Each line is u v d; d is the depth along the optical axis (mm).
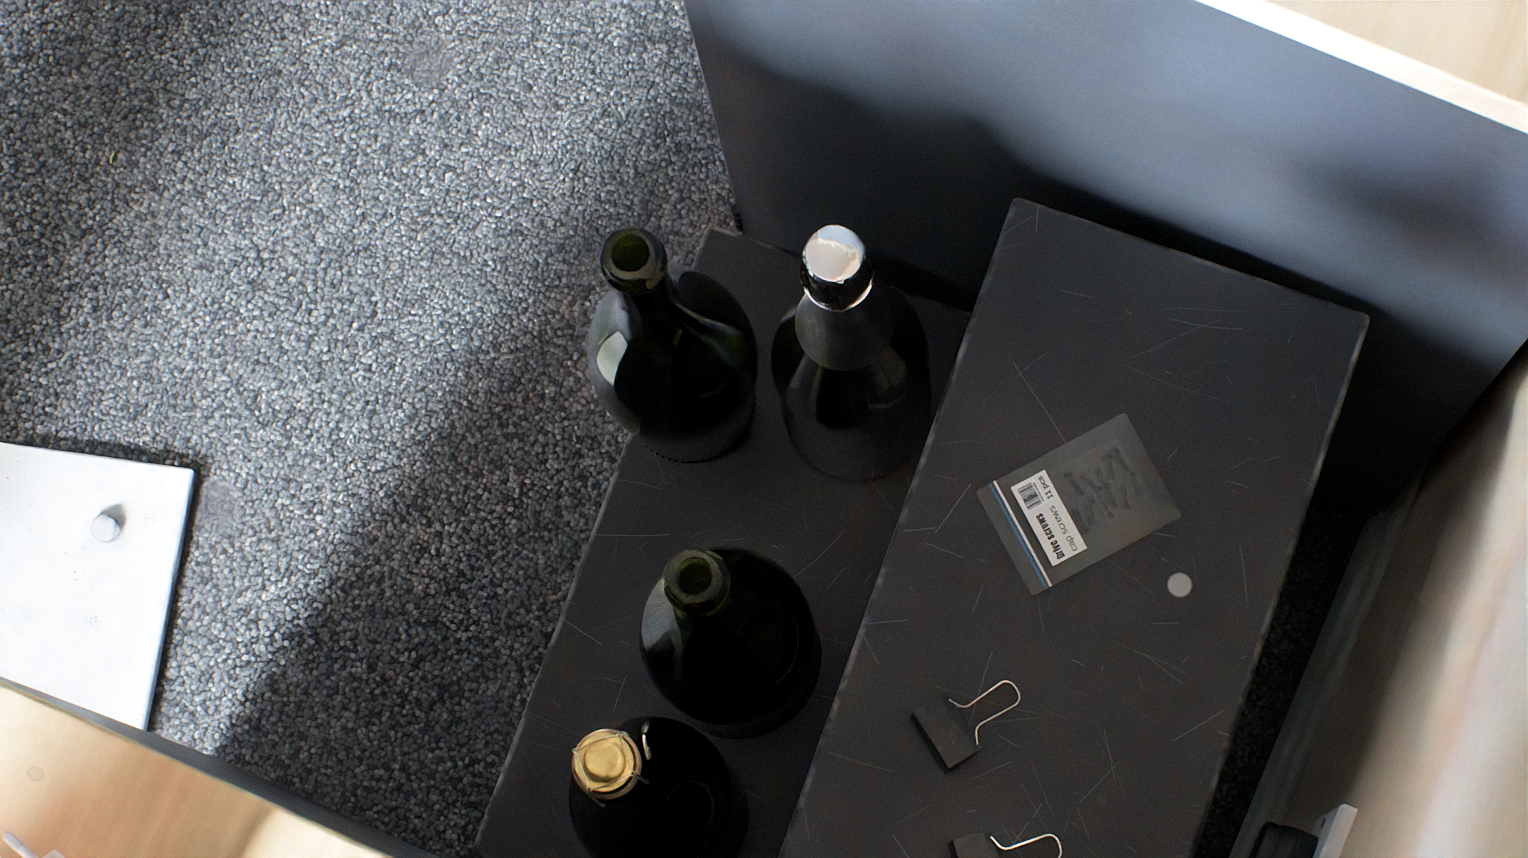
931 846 1293
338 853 1049
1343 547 1821
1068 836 1292
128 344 1870
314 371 1862
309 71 1904
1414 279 1286
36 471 1839
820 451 1514
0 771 1059
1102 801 1294
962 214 1500
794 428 1504
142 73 1907
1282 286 1342
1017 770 1298
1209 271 1343
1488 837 890
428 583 1832
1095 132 1280
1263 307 1339
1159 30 1128
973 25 1215
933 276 1650
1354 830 1276
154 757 1058
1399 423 1525
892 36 1274
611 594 1574
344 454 1851
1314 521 1825
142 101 1903
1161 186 1314
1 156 1898
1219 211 1312
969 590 1316
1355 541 1821
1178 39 1128
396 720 1815
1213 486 1322
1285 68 1109
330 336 1867
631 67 1898
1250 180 1253
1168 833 1291
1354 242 1273
